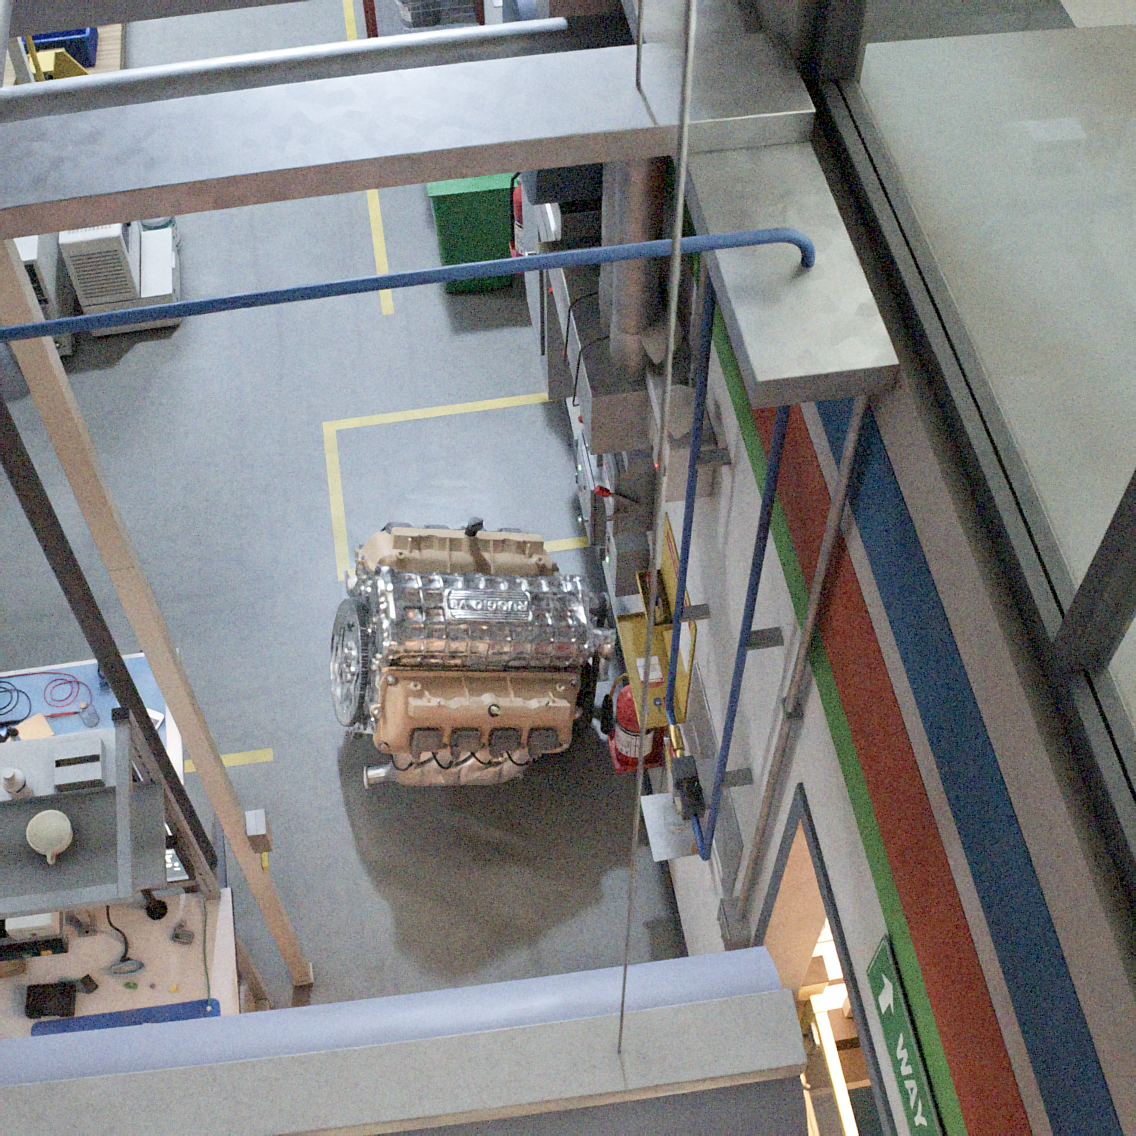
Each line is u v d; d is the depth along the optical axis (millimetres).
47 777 3974
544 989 2177
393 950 5063
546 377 5411
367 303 6723
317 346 6580
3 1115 1979
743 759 3548
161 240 6664
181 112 2239
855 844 2628
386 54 2834
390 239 6951
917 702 2167
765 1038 2046
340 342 6592
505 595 4977
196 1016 4017
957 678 1982
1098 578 1583
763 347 2047
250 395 6426
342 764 5453
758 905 3608
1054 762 1708
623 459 4224
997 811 1895
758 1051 2036
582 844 5280
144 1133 1970
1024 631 1807
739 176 2240
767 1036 2048
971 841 2010
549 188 3435
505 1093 2005
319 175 2183
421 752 4869
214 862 4352
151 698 4567
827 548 2451
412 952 5059
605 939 5085
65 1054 2100
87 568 5930
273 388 6447
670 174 3403
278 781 5414
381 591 4848
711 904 4324
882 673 2323
